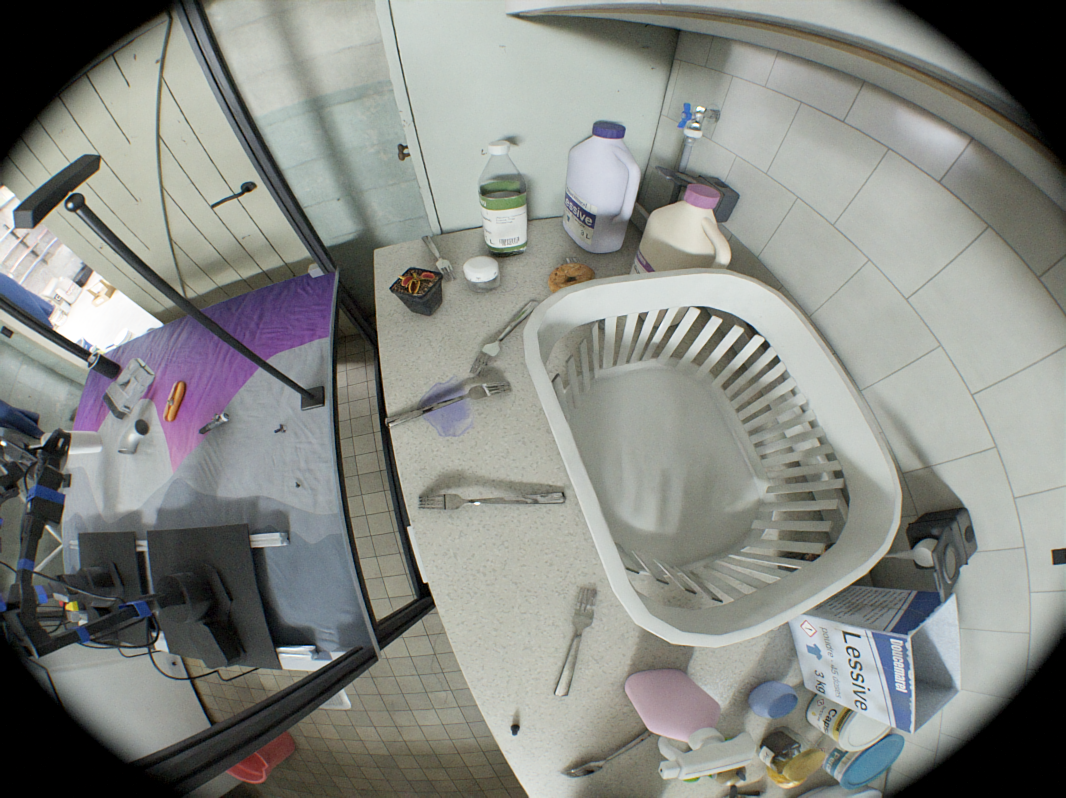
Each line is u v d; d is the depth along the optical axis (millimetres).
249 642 454
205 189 678
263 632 471
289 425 719
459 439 515
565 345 590
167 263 852
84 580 377
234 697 803
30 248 1290
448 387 552
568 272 630
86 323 1906
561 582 423
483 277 600
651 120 528
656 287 390
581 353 418
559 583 422
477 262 600
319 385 766
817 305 415
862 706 188
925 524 256
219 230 849
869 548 243
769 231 443
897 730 181
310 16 334
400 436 516
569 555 440
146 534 566
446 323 611
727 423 521
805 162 311
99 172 401
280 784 540
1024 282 123
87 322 1911
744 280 382
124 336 1569
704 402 538
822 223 344
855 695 208
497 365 572
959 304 207
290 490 651
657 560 396
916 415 297
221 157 603
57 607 531
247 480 656
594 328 419
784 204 388
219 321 874
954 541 204
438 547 443
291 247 1045
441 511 467
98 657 444
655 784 242
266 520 617
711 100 379
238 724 160
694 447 504
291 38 382
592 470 490
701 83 368
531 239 720
